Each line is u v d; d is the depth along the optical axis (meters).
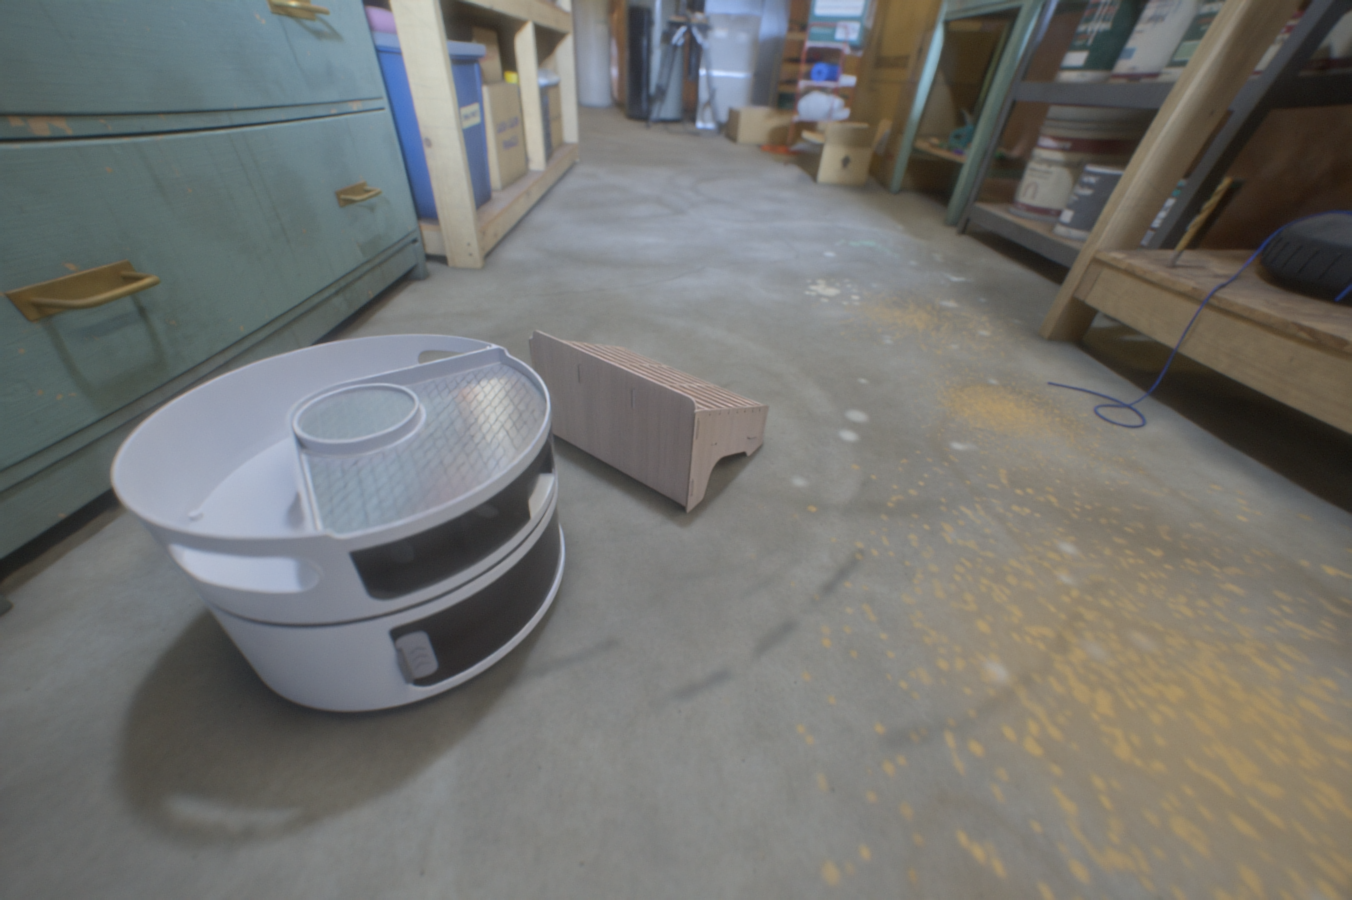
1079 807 0.462
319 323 0.966
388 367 0.599
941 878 0.413
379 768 0.447
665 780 0.450
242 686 0.497
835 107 3.452
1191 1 1.442
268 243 0.834
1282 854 0.456
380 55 1.259
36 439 0.561
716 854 0.412
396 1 1.143
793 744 0.481
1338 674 0.594
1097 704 0.536
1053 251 1.639
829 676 0.537
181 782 0.438
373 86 1.117
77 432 0.595
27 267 0.553
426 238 1.452
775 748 0.477
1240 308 0.898
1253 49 0.988
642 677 0.523
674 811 0.433
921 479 0.813
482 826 0.418
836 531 0.708
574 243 1.728
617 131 4.472
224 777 0.441
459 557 0.411
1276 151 1.509
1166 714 0.535
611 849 0.411
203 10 0.740
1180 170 1.089
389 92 1.302
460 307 1.241
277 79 0.857
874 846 0.425
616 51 6.612
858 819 0.438
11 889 0.396
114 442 0.632
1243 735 0.528
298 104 0.902
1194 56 1.012
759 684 0.525
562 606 0.584
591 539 0.668
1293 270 0.934
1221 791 0.486
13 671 0.509
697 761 0.464
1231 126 1.194
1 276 0.536
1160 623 0.624
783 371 1.079
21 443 0.551
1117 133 1.666
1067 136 1.722
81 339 0.593
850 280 1.591
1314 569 0.717
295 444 0.417
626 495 0.740
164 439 0.443
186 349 0.704
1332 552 0.746
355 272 1.065
